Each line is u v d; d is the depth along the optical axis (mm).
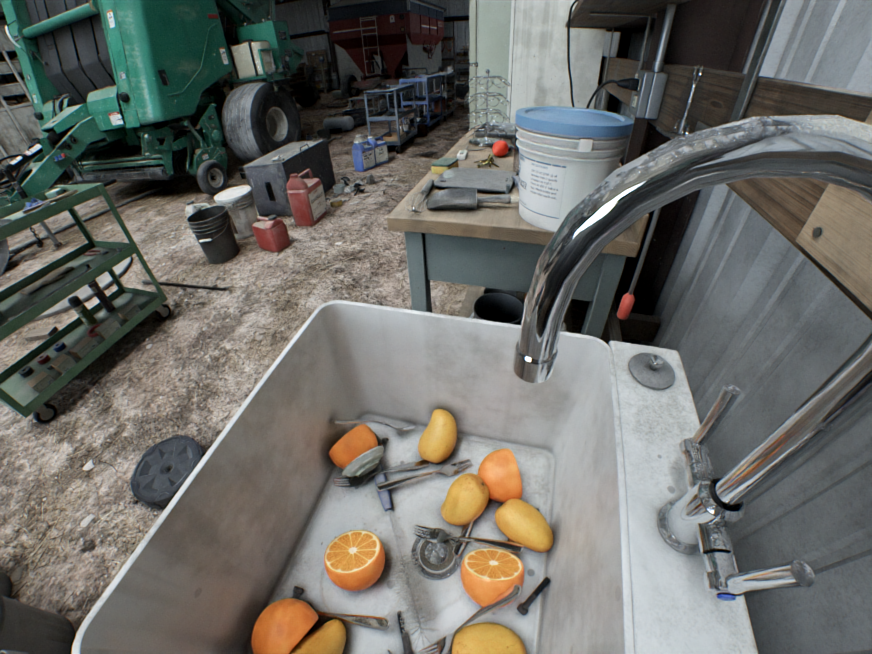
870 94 227
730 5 659
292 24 12930
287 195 2984
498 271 957
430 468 702
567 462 592
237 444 443
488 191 998
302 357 577
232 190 2771
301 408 584
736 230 698
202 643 379
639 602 265
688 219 942
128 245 1748
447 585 531
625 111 1821
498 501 607
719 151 111
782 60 554
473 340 594
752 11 633
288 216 3147
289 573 548
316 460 638
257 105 3869
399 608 482
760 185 358
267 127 4527
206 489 393
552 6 1395
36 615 746
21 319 1258
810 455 454
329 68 13831
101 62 3053
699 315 844
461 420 730
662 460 367
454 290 2109
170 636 337
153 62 2941
